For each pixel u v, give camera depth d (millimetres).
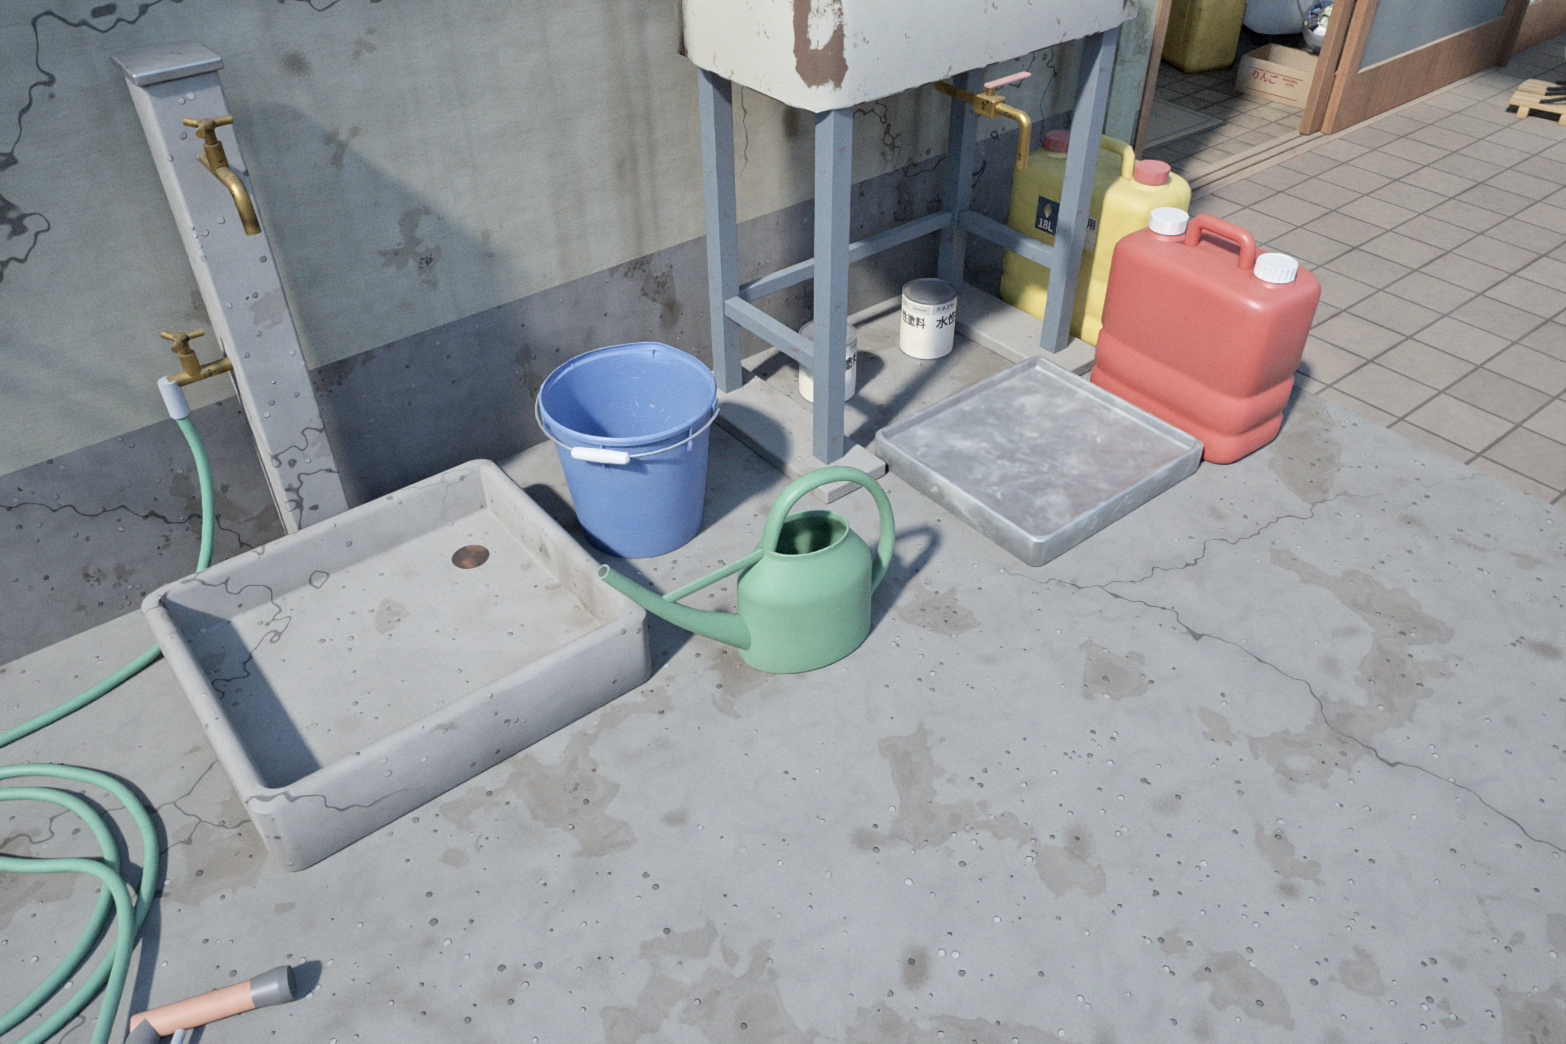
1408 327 2502
